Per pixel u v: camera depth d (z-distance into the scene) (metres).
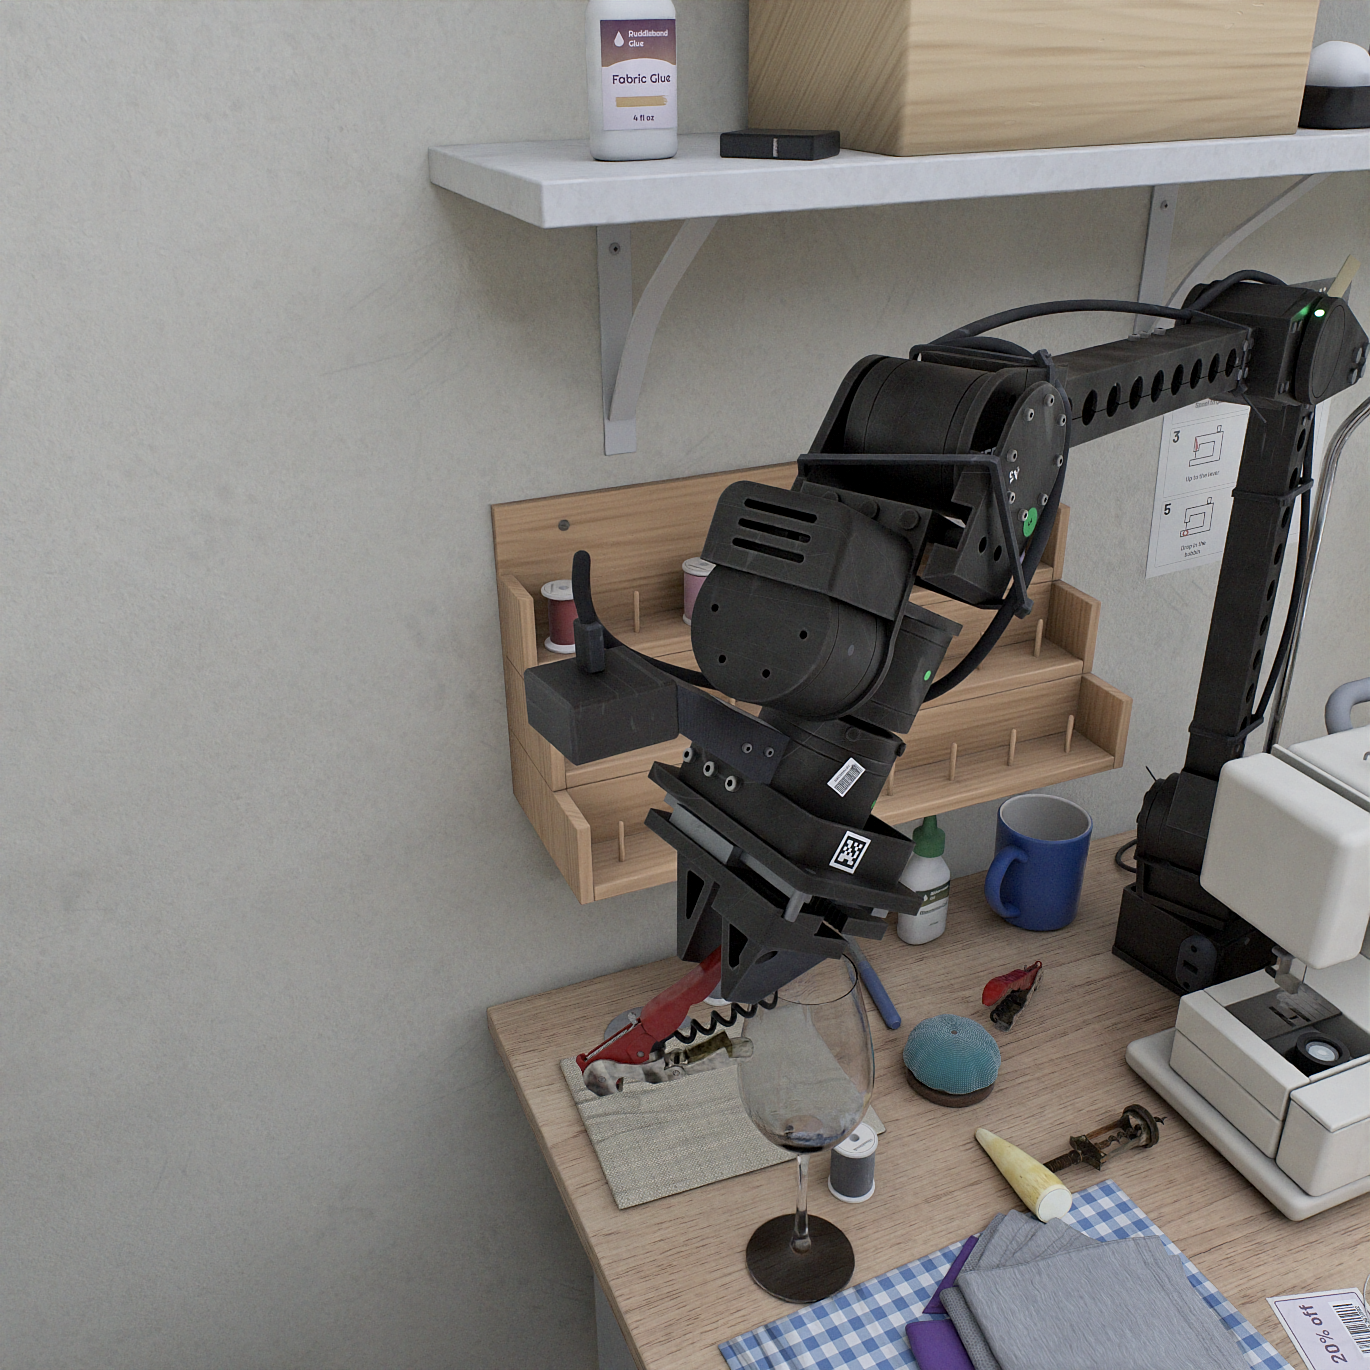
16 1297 1.051
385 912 1.039
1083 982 1.106
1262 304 0.767
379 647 0.946
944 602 1.053
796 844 0.493
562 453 0.941
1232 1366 0.772
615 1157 0.935
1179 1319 0.797
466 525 0.935
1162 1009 1.075
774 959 0.511
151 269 0.792
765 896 0.496
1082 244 1.038
